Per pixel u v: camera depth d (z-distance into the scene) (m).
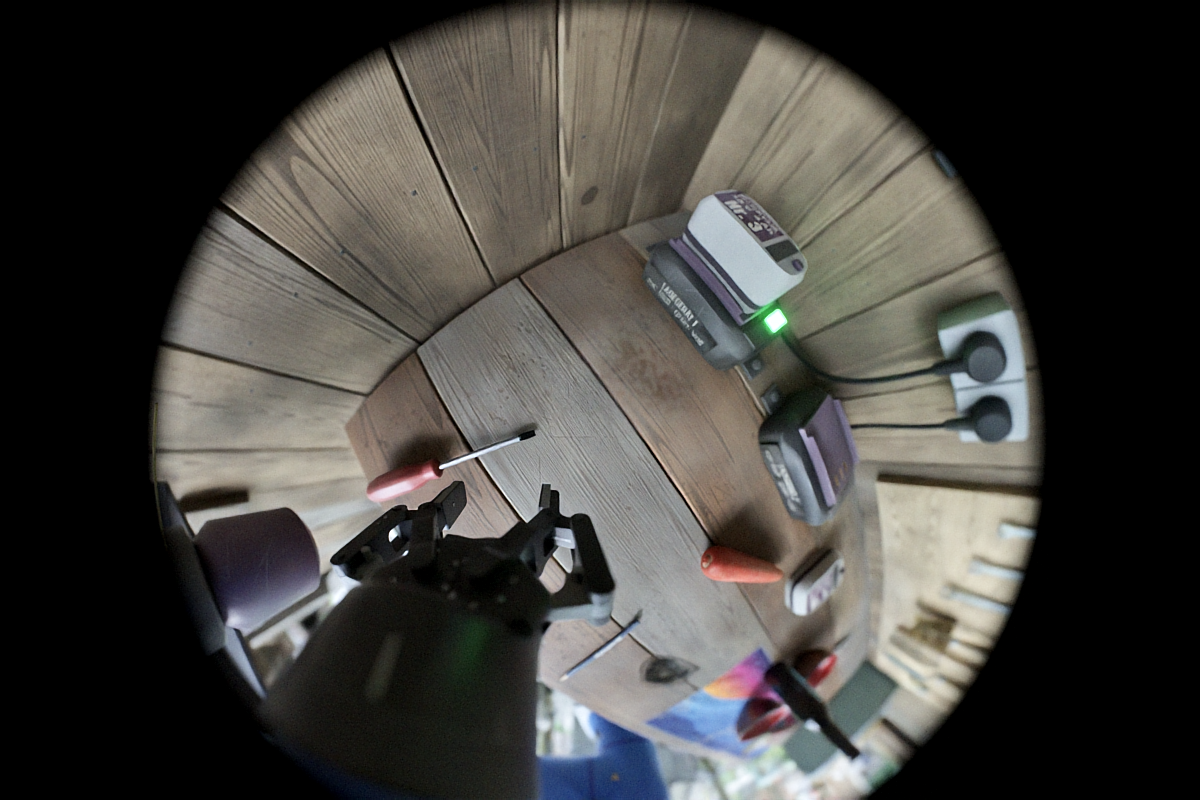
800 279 0.136
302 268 0.063
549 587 0.221
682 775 0.652
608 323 0.234
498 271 0.220
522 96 0.055
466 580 0.073
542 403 0.226
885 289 0.111
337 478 0.282
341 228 0.067
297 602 0.355
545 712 0.801
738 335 0.193
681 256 0.190
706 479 0.240
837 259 0.141
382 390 0.207
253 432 0.092
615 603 0.227
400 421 0.210
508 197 0.138
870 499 0.251
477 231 0.154
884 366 0.157
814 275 0.180
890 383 0.158
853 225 0.100
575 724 0.916
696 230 0.155
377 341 0.177
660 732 0.228
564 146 0.110
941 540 0.109
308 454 0.187
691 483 0.238
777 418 0.228
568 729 1.004
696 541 0.238
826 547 0.262
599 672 0.223
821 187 0.098
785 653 0.254
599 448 0.230
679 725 0.231
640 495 0.233
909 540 0.168
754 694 0.246
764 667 0.248
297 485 0.195
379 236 0.095
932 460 0.125
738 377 0.247
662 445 0.236
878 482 0.214
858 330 0.169
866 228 0.090
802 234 0.157
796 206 0.137
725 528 0.241
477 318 0.221
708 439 0.241
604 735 0.320
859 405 0.218
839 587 0.268
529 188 0.140
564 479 0.226
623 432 0.232
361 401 0.220
